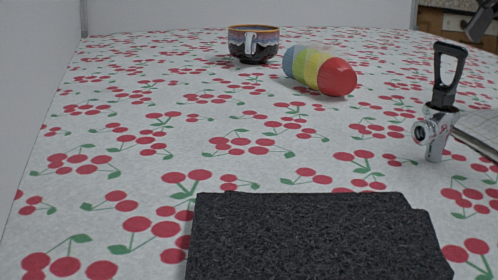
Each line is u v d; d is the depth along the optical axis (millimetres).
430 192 370
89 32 1227
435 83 406
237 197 337
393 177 398
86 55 937
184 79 724
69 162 417
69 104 595
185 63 842
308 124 529
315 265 258
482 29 403
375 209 322
